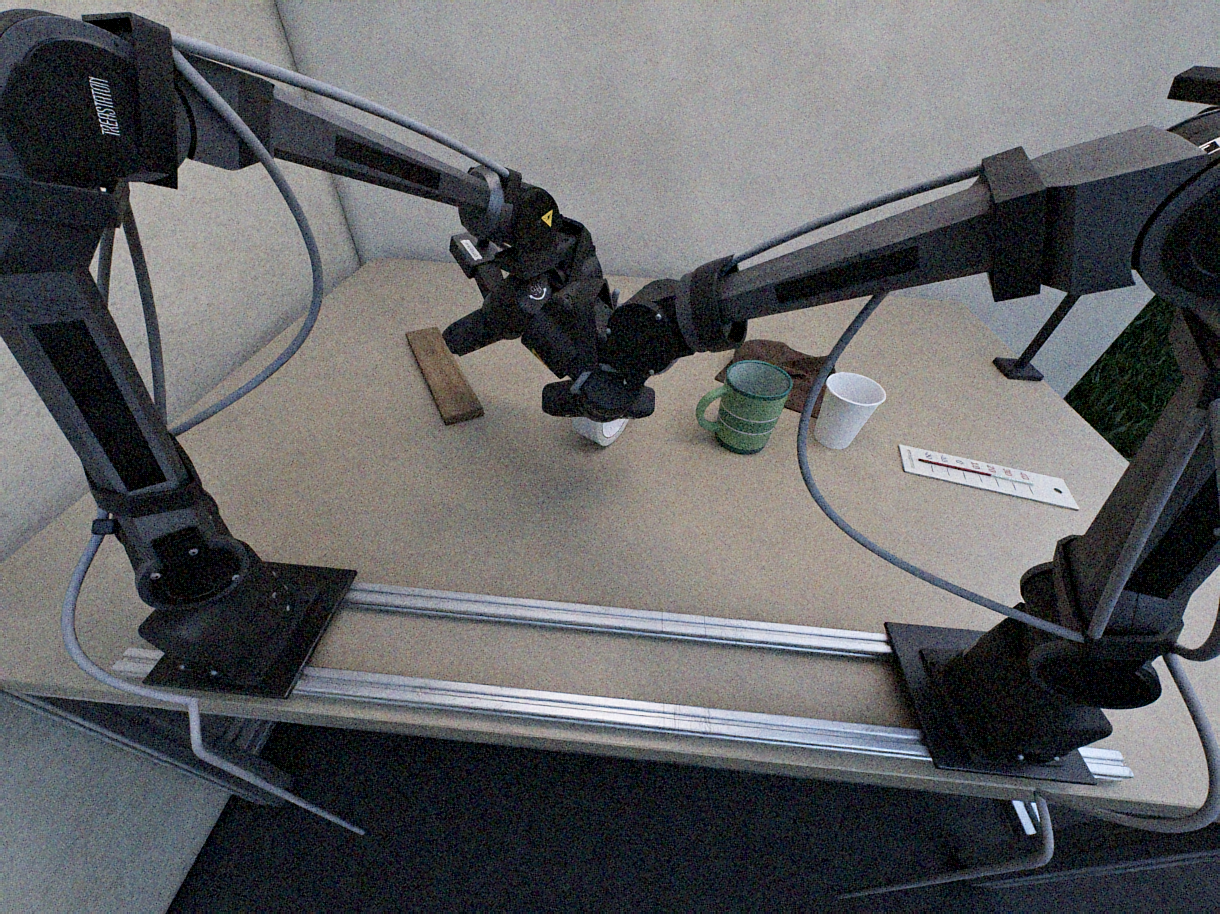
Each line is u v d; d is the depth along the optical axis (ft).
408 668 1.448
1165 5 2.573
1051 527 1.980
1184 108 2.861
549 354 1.279
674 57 2.884
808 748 1.322
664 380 2.657
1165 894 2.919
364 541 1.781
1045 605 1.112
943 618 1.650
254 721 2.707
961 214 0.716
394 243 3.815
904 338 3.143
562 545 1.806
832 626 1.610
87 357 0.822
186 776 2.703
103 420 0.880
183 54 0.700
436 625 1.552
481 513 1.903
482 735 1.365
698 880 2.873
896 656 1.462
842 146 3.129
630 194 3.429
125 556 1.690
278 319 3.103
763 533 1.891
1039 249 0.652
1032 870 2.426
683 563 1.770
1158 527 0.822
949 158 3.128
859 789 3.253
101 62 0.647
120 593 1.586
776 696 1.435
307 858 2.870
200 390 2.583
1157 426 0.840
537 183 3.427
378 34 2.919
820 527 1.926
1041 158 0.743
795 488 2.082
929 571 1.792
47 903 2.060
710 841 3.012
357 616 1.563
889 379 2.766
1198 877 2.986
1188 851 1.800
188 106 0.736
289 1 2.845
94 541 1.081
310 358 2.665
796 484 2.101
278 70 0.762
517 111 3.136
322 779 3.163
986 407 2.600
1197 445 0.739
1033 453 2.329
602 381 1.300
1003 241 0.664
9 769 1.887
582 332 1.204
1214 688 1.511
